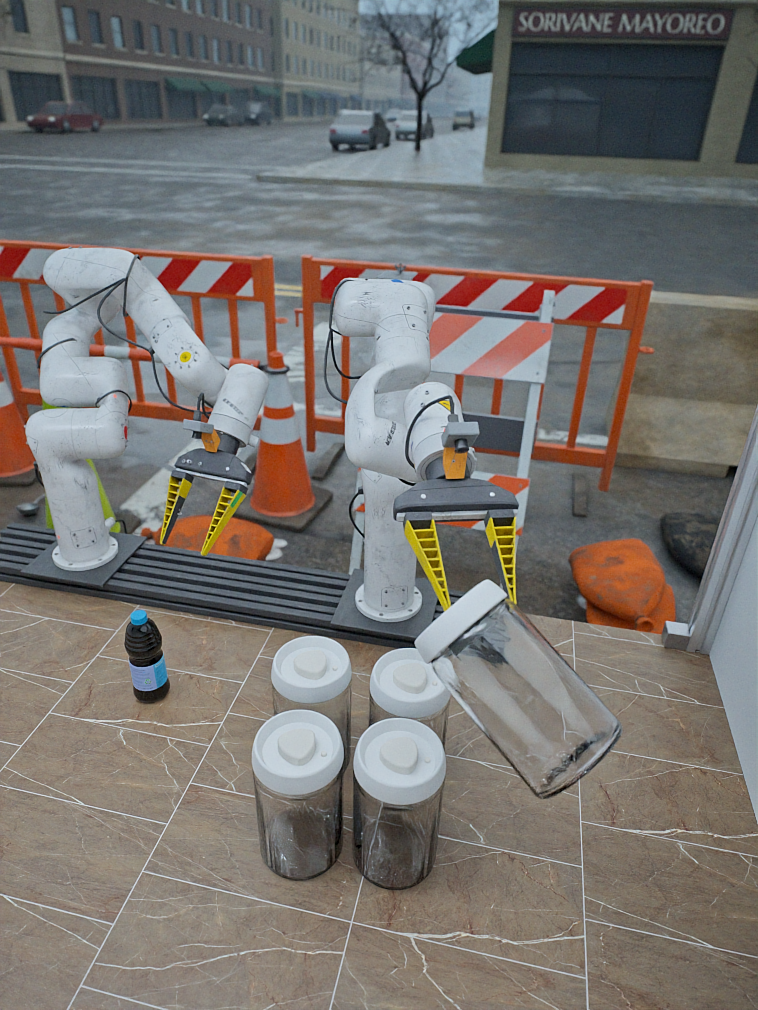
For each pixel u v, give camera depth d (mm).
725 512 1163
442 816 968
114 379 1292
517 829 954
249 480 1152
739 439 3461
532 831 951
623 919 850
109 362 1304
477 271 2909
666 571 2763
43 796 979
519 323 2356
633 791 1012
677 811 984
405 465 945
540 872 900
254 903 856
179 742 1069
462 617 678
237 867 896
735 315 3318
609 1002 769
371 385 949
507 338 2368
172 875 884
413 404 905
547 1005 765
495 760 1054
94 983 772
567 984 784
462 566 2757
